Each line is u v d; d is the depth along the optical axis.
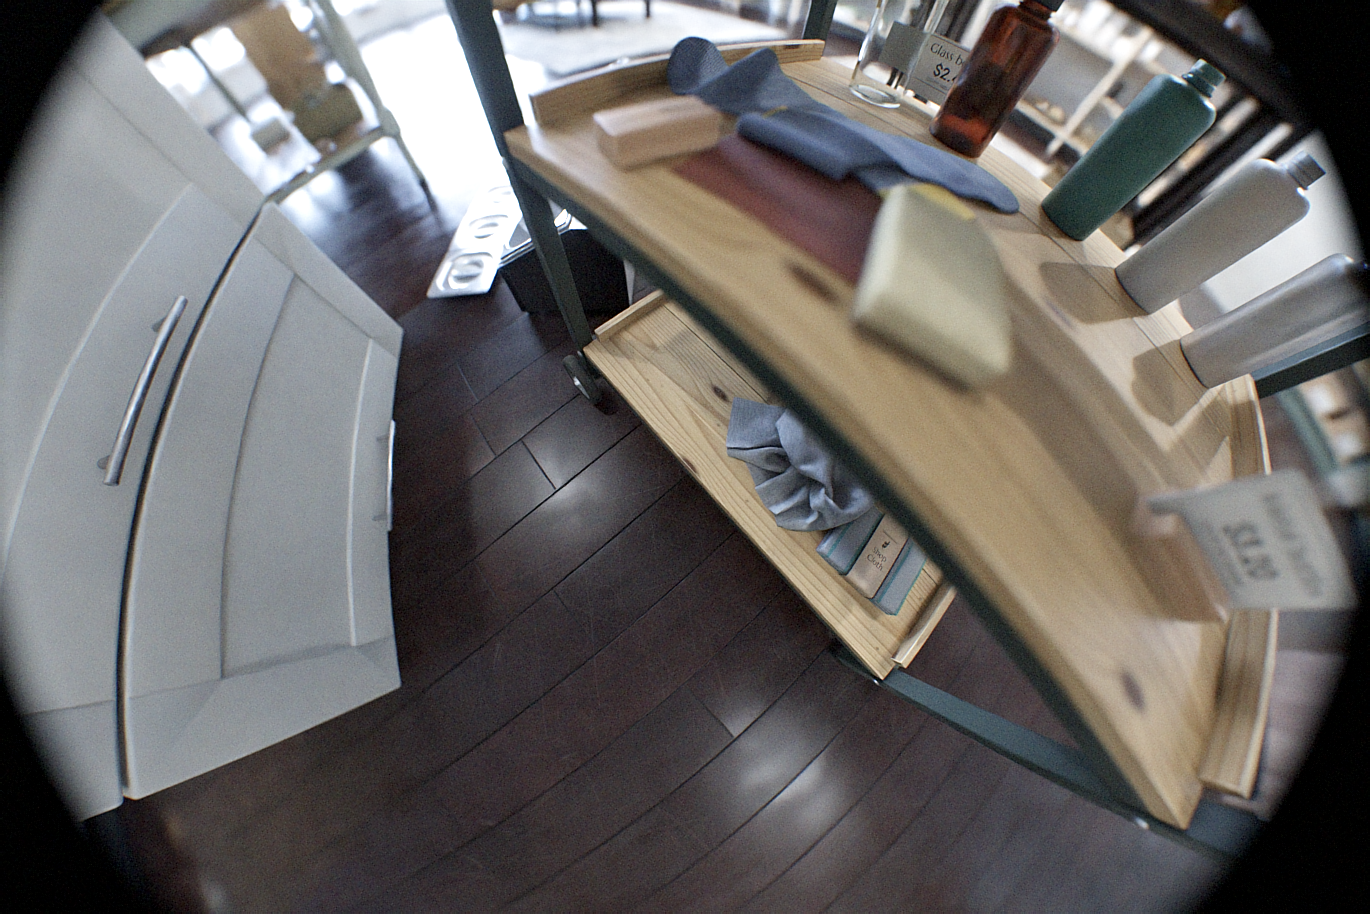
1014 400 0.121
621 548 0.522
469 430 0.586
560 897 0.306
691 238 0.147
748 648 0.469
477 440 0.580
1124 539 0.097
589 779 0.389
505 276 0.567
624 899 0.311
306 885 0.244
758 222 0.152
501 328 0.670
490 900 0.293
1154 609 0.084
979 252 0.117
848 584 0.370
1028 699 0.411
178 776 0.103
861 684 0.444
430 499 0.537
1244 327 0.099
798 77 0.253
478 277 0.712
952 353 0.105
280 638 0.261
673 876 0.329
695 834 0.358
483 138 1.012
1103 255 0.183
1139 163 0.114
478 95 0.173
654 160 0.174
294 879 0.243
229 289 0.261
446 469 0.558
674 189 0.162
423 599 0.475
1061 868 0.263
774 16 2.146
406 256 0.764
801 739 0.415
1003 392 0.123
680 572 0.511
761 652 0.467
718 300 0.144
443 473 0.555
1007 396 0.122
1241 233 0.079
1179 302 0.945
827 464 0.385
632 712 0.431
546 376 0.629
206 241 0.224
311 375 0.401
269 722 0.205
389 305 0.699
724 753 0.409
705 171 0.167
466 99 1.203
